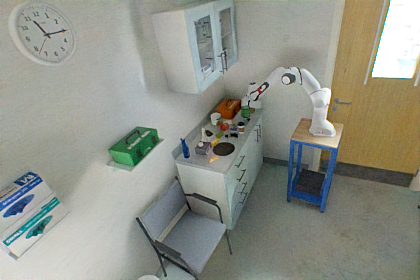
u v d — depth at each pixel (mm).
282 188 2747
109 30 1281
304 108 2497
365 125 2321
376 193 2506
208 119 2472
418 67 1880
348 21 1912
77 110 1182
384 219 2246
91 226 1358
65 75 1105
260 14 2168
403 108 2092
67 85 1120
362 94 2174
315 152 2725
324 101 1850
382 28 1840
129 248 1677
